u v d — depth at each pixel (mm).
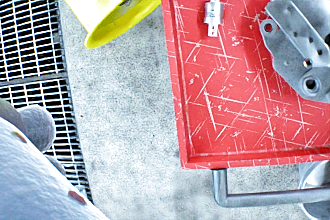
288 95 468
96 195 1481
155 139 1341
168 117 1305
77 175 1478
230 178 1309
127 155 1389
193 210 1385
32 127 82
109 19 1127
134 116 1337
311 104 462
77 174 1478
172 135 1320
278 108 476
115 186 1443
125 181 1424
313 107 462
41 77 1395
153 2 1123
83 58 1326
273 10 393
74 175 1486
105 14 824
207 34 474
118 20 1139
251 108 486
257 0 444
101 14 866
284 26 393
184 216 1402
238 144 504
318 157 451
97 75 1330
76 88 1367
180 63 492
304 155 457
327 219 1016
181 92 488
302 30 385
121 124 1359
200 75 491
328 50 379
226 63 478
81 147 1432
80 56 1327
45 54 1995
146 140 1351
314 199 474
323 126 465
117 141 1383
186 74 496
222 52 475
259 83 474
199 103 502
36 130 83
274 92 472
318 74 392
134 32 1251
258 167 1271
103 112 1364
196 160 506
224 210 1352
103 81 1330
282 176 1257
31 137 81
